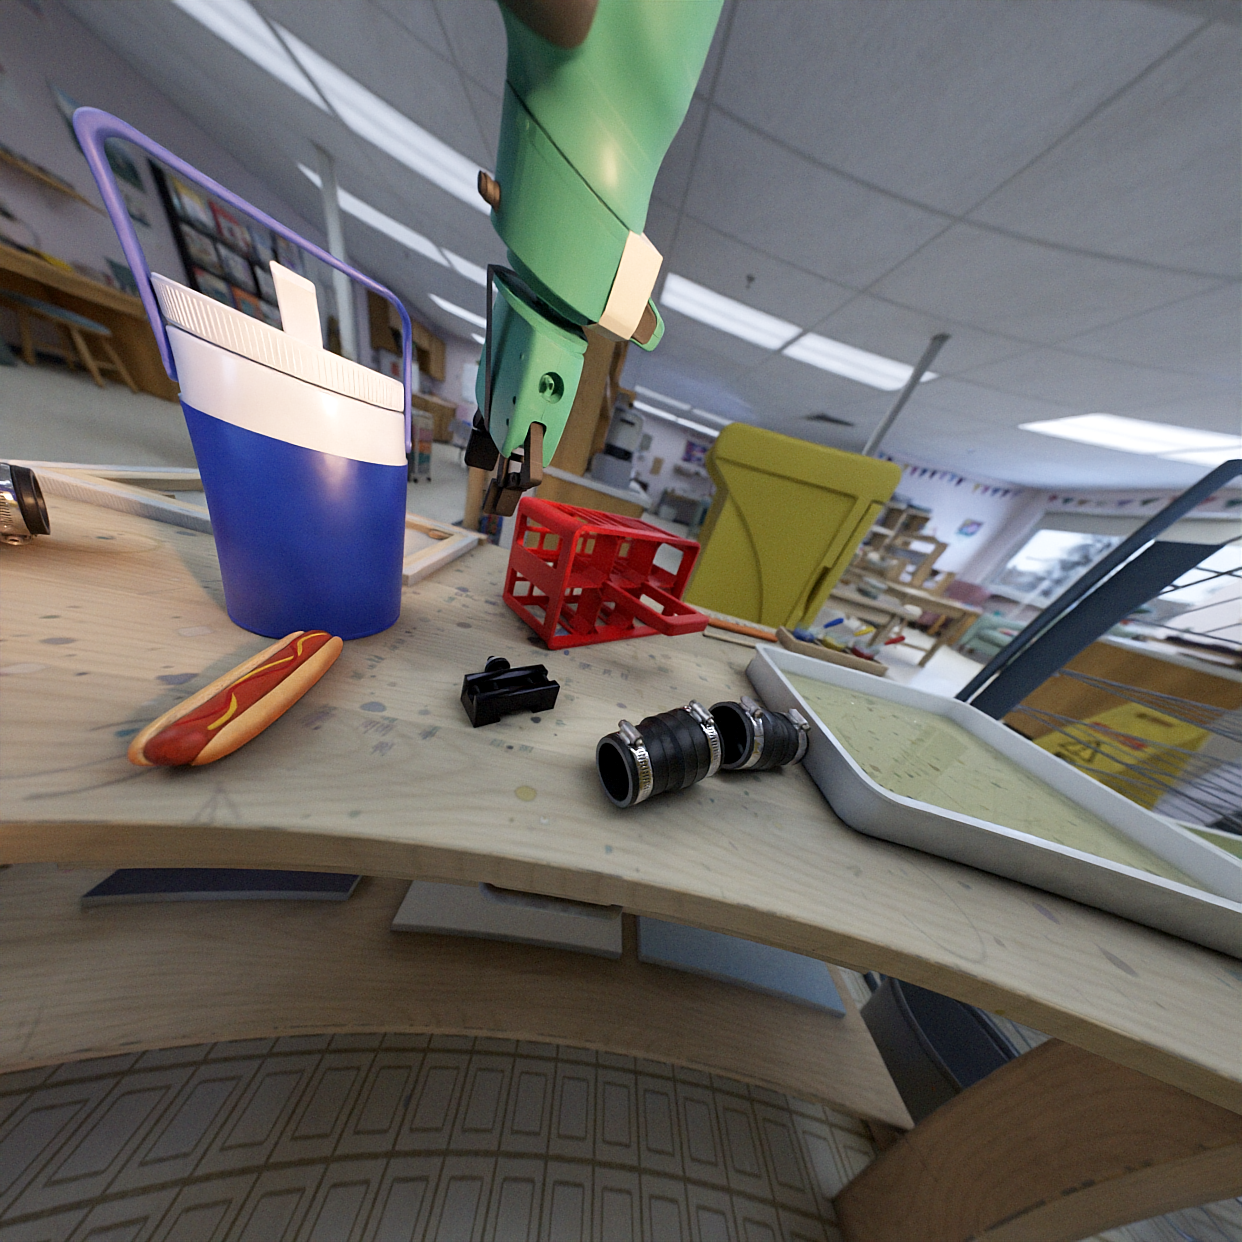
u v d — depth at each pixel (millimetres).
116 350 3892
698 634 749
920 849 389
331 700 327
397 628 448
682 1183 685
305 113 3175
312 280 5777
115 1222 580
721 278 2701
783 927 289
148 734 242
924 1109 737
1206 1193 478
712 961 714
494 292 4802
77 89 3892
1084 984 334
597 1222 638
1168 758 2193
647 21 192
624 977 667
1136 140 1556
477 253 3912
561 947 668
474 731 341
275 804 247
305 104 3071
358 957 602
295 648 327
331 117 3033
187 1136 617
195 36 3109
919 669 3951
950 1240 595
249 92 3354
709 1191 690
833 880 324
